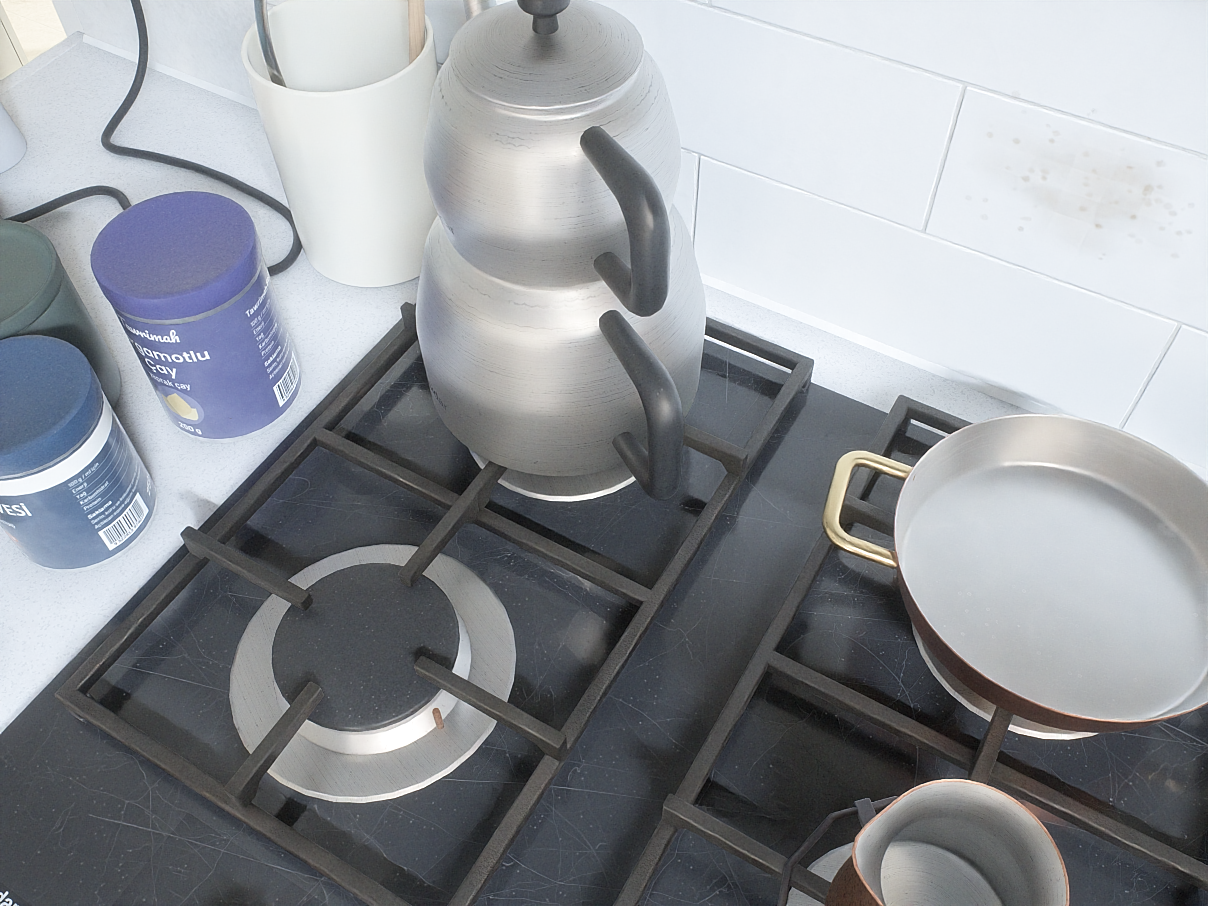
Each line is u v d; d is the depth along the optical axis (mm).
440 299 569
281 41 732
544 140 481
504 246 515
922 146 624
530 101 474
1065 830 544
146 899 527
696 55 660
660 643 607
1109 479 616
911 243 675
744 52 641
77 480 597
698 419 703
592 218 502
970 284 674
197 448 703
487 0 565
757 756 568
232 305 629
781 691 590
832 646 605
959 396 723
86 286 793
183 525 667
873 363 741
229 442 705
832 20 598
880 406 719
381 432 699
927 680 593
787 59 629
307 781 560
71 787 561
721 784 559
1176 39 515
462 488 672
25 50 2562
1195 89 526
